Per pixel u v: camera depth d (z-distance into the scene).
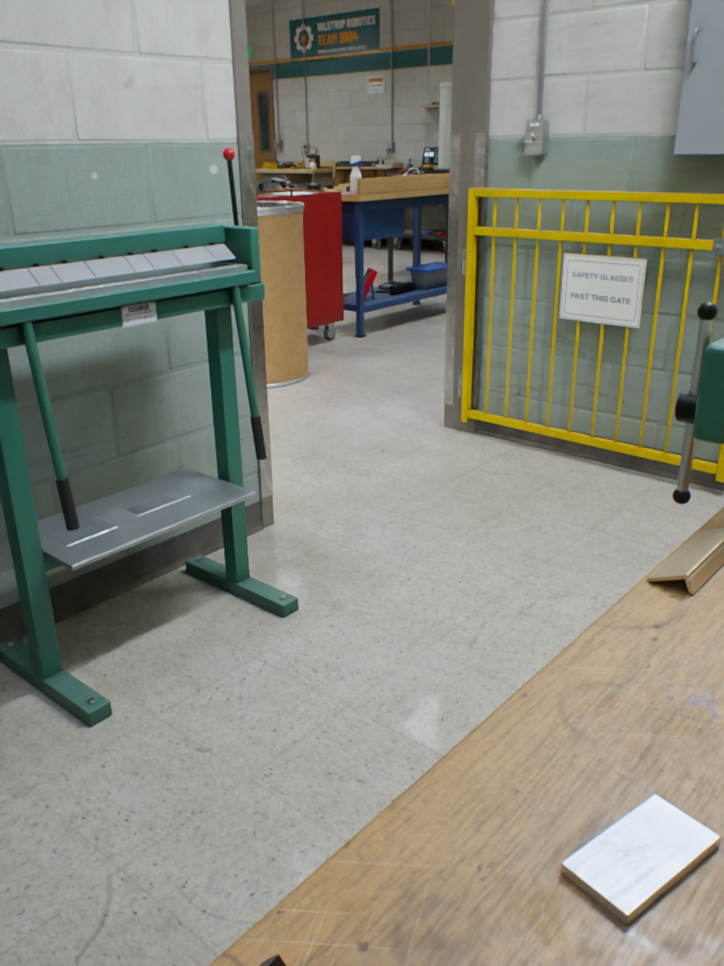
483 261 3.436
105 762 1.758
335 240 5.246
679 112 2.668
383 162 10.299
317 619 2.274
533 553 2.617
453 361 3.655
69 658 2.118
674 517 2.849
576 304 3.153
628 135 2.921
